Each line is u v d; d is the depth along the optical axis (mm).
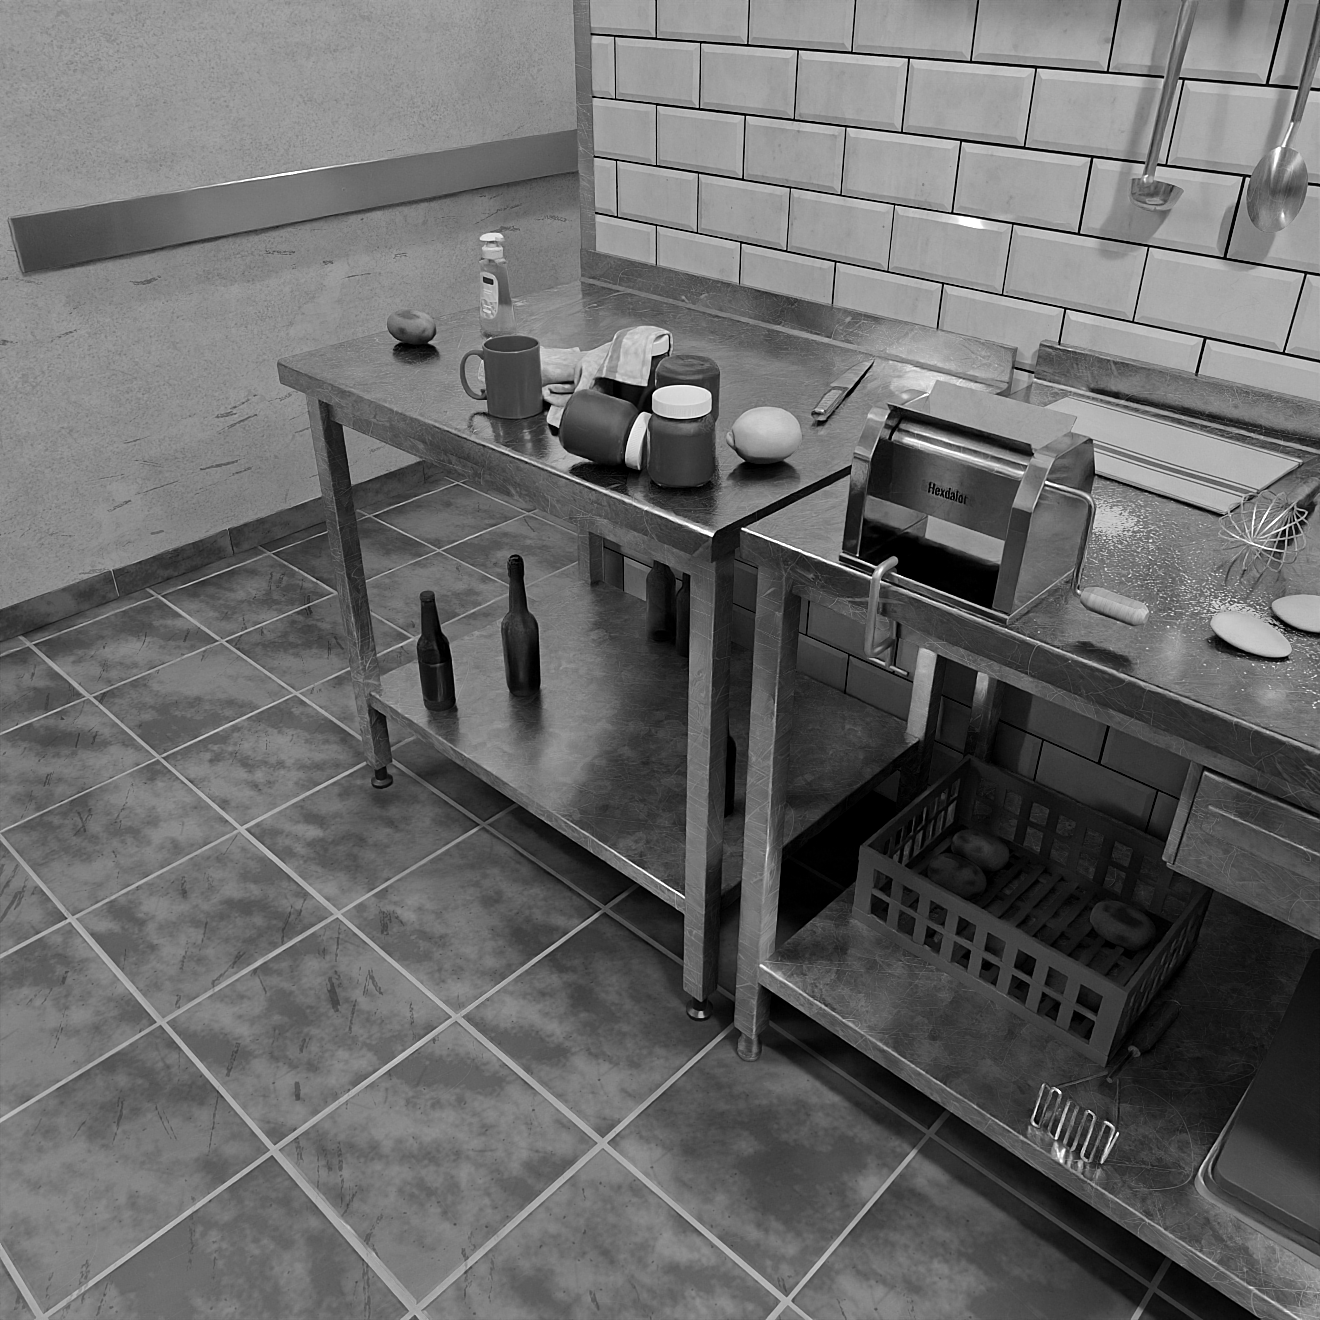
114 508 2935
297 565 3175
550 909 2059
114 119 2601
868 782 1995
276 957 1963
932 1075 1494
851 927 1717
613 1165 1630
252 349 3053
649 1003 1877
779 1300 1468
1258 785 1038
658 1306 1461
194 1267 1503
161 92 2652
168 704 2606
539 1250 1524
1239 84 1414
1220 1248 1292
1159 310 1582
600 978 1923
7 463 2705
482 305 1966
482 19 3189
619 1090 1736
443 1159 1639
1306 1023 1485
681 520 1377
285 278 3047
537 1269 1502
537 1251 1523
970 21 1607
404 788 2350
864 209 1835
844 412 1676
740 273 2061
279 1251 1523
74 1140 1663
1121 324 1628
